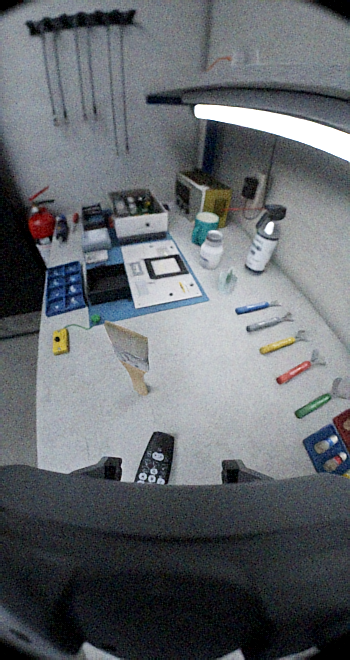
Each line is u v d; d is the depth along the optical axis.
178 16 0.378
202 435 0.342
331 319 0.490
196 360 0.430
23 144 0.648
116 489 0.086
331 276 0.461
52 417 0.348
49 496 0.074
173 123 0.771
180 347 0.447
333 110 0.126
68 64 0.460
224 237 0.730
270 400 0.381
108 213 0.824
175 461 0.316
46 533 0.054
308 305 0.540
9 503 0.063
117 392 0.384
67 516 0.063
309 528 0.055
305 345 0.459
